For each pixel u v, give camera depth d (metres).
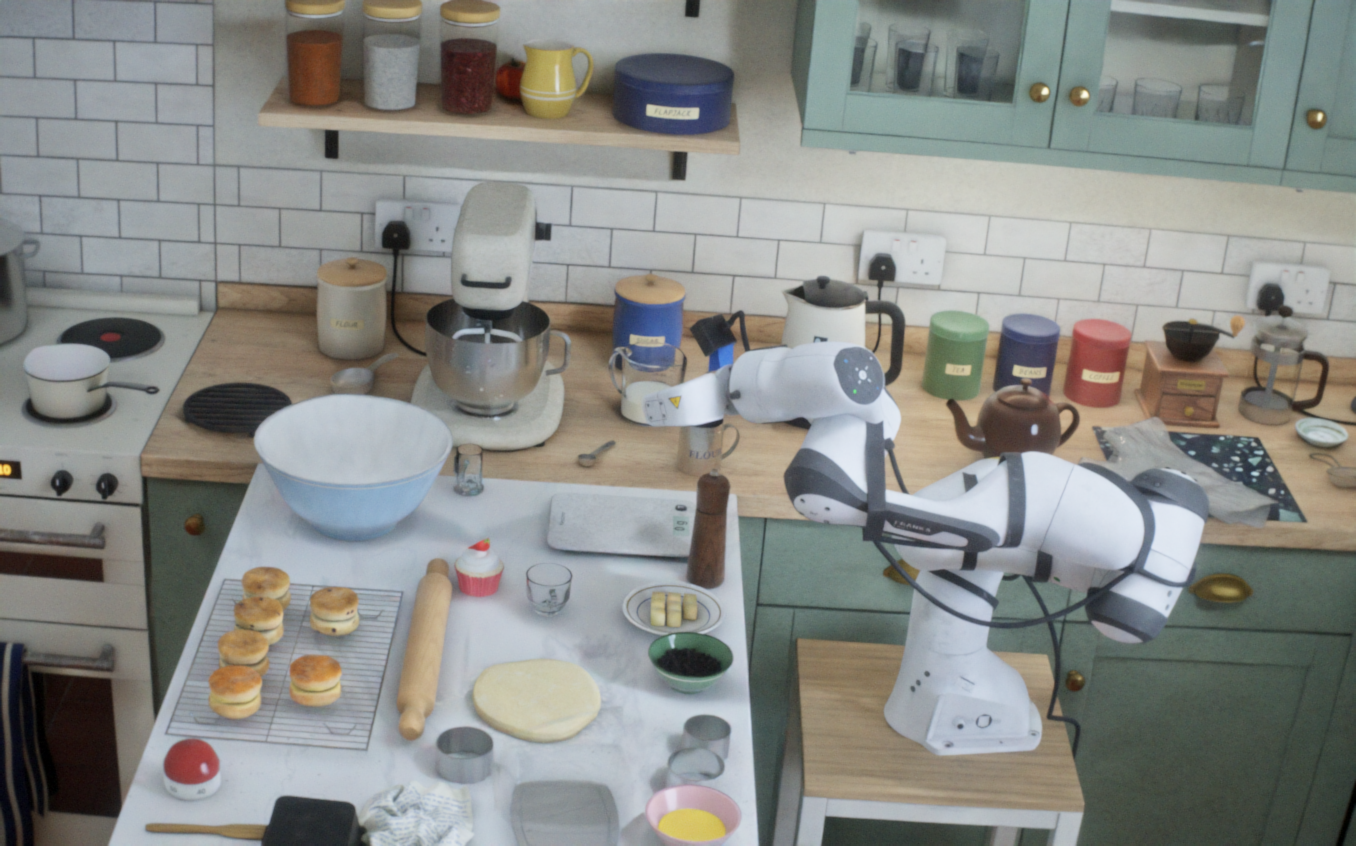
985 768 2.697
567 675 2.571
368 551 2.868
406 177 3.529
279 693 2.492
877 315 3.645
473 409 3.206
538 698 2.521
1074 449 3.348
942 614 2.673
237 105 3.480
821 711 2.800
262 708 2.487
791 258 3.597
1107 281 3.615
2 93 3.454
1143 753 3.367
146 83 3.450
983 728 2.742
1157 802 3.413
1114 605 2.343
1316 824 3.430
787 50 3.441
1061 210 3.568
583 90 3.346
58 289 3.604
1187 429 3.455
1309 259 3.595
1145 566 2.340
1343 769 3.378
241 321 3.582
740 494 3.116
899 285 3.619
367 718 2.459
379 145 3.514
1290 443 3.434
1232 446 3.399
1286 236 3.588
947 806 2.643
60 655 3.199
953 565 2.586
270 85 3.465
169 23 3.402
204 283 3.615
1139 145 3.169
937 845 3.449
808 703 2.816
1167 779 3.392
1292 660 3.278
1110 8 3.075
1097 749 3.362
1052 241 3.582
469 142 3.513
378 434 3.016
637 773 2.426
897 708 2.767
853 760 2.696
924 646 2.706
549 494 3.068
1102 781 3.392
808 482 2.309
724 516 2.805
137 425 3.193
